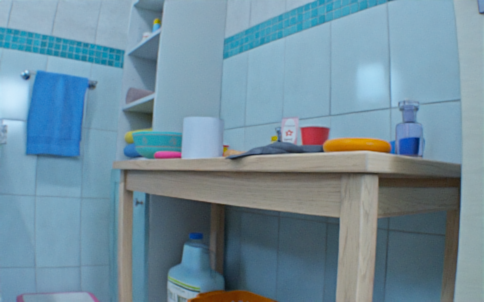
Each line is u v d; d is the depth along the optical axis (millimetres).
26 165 1416
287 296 1178
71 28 1549
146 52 1673
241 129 1431
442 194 687
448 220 753
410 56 918
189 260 1200
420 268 850
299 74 1220
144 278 1309
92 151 1609
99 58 1637
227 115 1509
